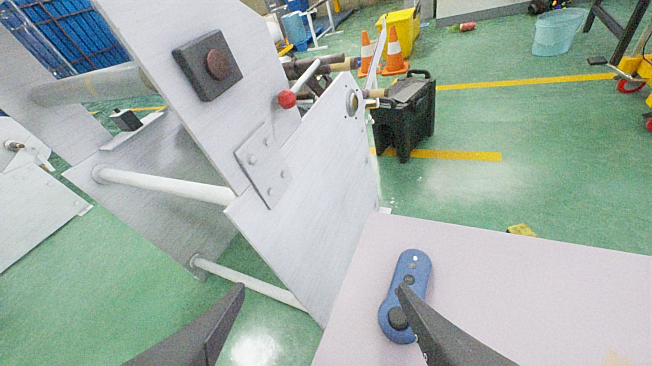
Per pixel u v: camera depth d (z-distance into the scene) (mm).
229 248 1552
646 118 1287
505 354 287
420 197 1439
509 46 2514
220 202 624
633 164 1232
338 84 818
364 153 1119
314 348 1024
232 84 421
